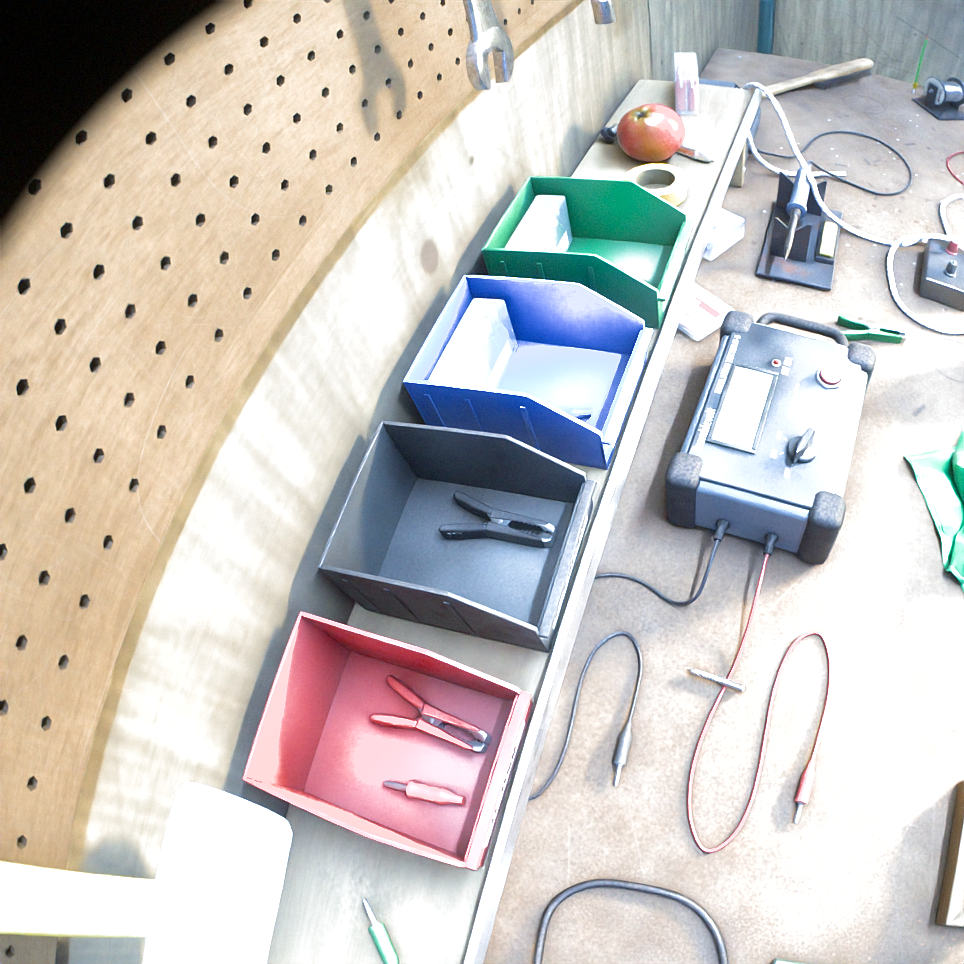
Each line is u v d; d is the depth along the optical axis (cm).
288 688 37.1
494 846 40.0
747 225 76.7
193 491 27.5
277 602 36.9
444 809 40.4
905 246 74.0
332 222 28.0
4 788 16.4
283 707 37.0
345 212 28.6
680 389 68.6
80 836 22.6
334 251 31.7
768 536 59.4
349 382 38.0
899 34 122.9
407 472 45.7
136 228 16.7
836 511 54.4
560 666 43.0
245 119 18.8
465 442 41.1
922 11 112.4
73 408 17.1
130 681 25.6
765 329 60.8
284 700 36.9
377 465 41.5
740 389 58.5
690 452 56.8
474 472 44.8
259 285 24.9
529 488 45.3
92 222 14.3
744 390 58.4
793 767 56.9
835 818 55.4
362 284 35.6
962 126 86.7
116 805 25.2
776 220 68.1
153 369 20.6
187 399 23.2
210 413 24.9
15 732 17.0
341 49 21.5
